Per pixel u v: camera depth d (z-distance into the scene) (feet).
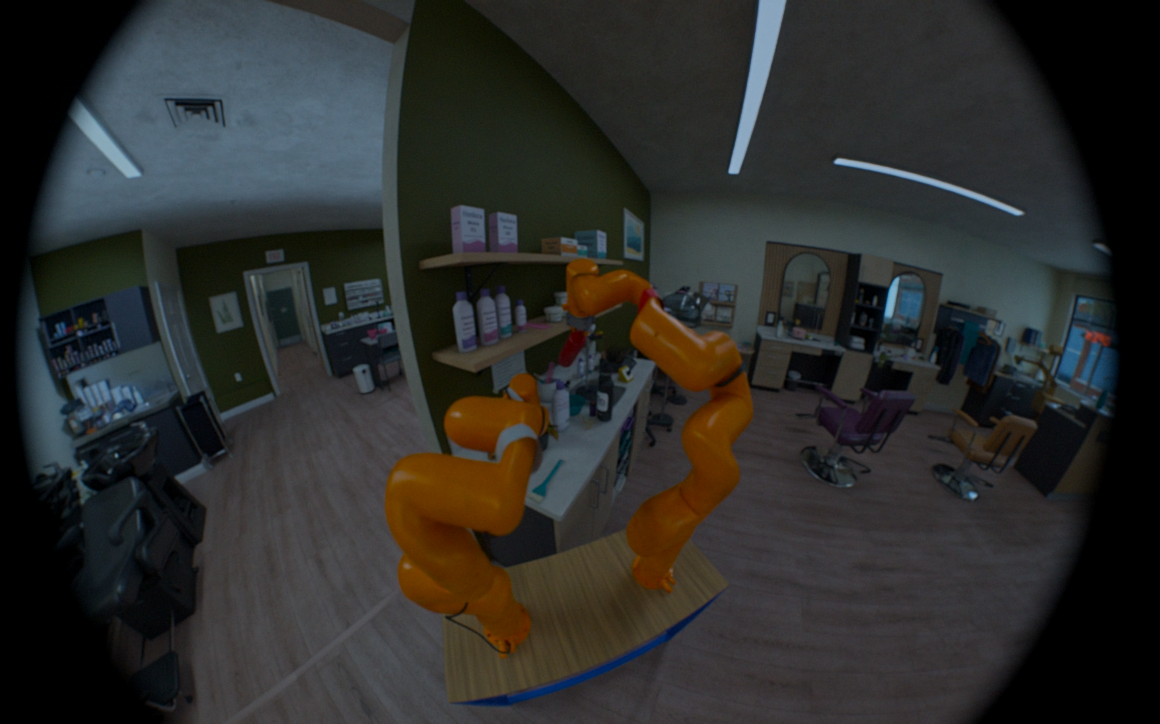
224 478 3.586
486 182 2.742
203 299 5.143
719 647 2.045
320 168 4.468
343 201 7.395
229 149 1.880
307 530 3.420
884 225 5.525
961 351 3.540
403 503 0.734
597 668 1.893
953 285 3.912
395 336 10.461
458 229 2.129
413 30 1.225
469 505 0.740
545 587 1.779
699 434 1.061
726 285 10.341
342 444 6.542
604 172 5.793
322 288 11.005
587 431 3.413
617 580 1.822
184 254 3.871
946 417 4.561
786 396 9.026
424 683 1.610
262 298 14.465
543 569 1.958
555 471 2.665
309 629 1.665
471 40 1.786
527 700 1.633
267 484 4.127
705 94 3.305
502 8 1.651
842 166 4.036
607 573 1.900
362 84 2.350
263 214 5.417
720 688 1.475
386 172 1.858
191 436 3.085
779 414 7.840
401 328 2.385
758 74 2.240
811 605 2.082
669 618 1.410
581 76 3.247
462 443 1.083
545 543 2.501
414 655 1.961
